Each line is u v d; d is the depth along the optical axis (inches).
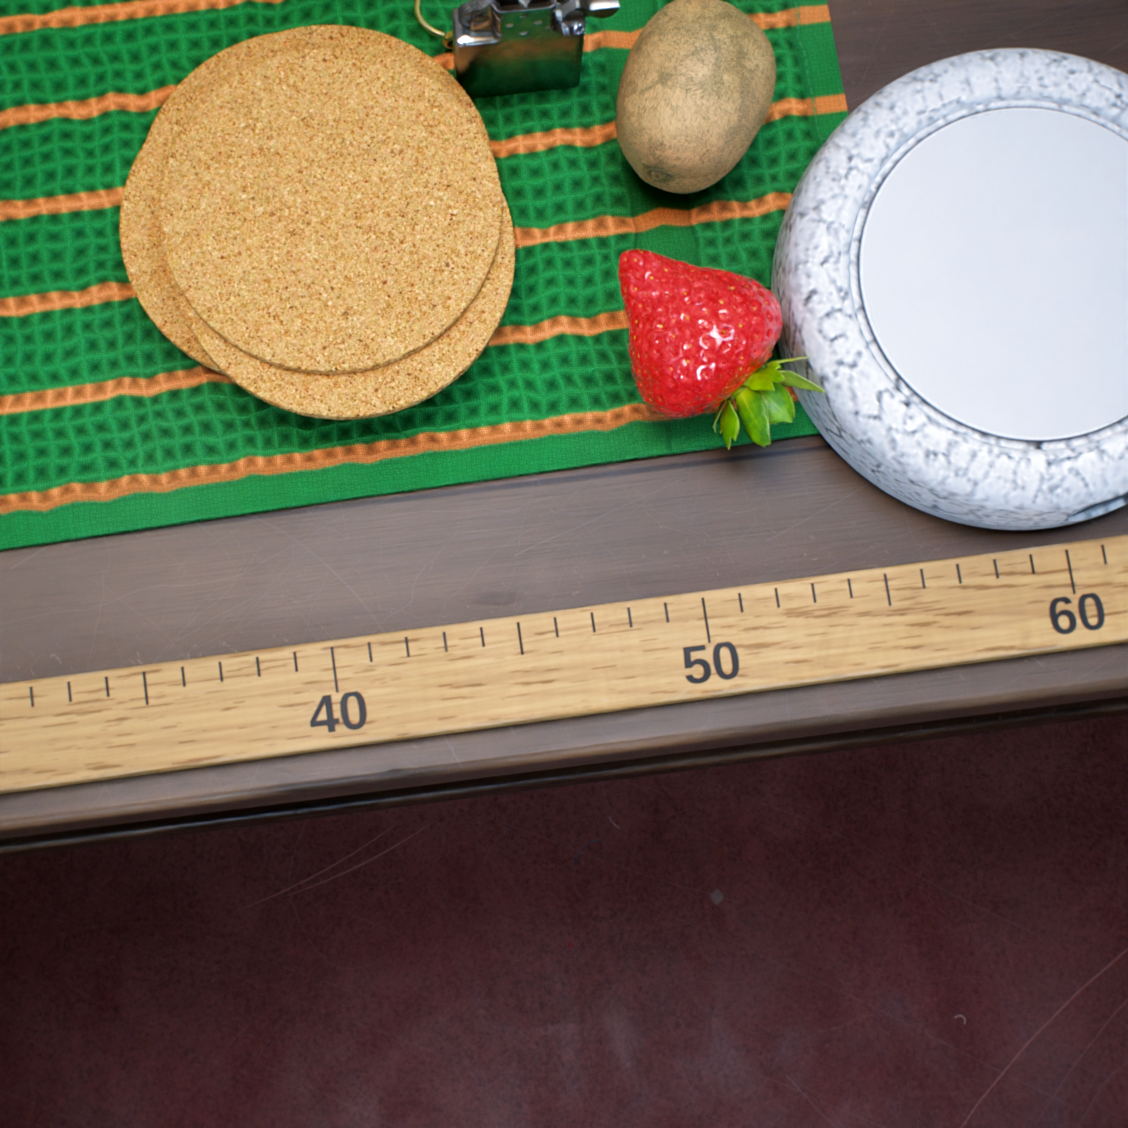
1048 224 23.58
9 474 23.86
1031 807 53.59
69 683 23.25
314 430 24.03
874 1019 52.56
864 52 25.13
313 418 24.06
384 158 23.44
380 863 52.94
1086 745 53.91
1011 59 23.80
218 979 52.33
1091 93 23.76
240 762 23.47
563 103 24.78
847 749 49.28
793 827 53.35
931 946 52.92
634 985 52.56
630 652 23.47
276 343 23.04
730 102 23.00
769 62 23.47
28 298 24.20
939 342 23.32
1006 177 23.64
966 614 23.65
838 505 24.15
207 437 23.99
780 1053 52.36
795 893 53.06
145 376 24.07
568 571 23.94
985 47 25.18
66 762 23.10
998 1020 52.64
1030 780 53.71
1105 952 53.00
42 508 23.80
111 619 23.71
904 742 49.41
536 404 24.15
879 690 23.79
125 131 24.59
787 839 53.30
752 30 23.24
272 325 23.07
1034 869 53.32
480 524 24.01
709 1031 52.41
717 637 23.53
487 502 24.06
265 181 23.36
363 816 53.13
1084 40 25.23
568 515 24.05
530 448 24.07
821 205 23.44
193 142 23.42
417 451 24.03
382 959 52.52
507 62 23.89
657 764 48.04
